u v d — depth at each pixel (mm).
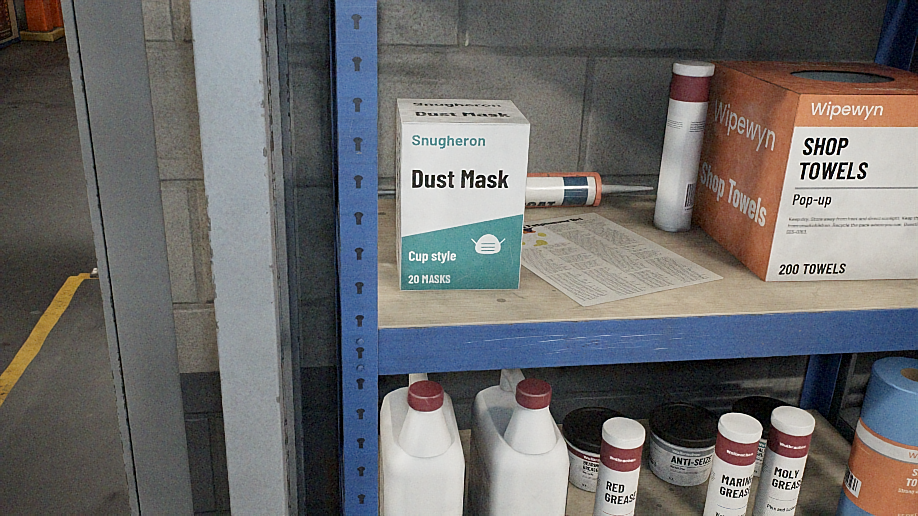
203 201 1275
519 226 967
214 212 687
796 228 1023
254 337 734
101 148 1382
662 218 1213
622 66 1300
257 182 683
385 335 894
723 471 1113
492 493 1095
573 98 1307
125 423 1576
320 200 1303
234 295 717
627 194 1383
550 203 1279
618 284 1020
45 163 6406
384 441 1108
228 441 769
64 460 2956
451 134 917
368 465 949
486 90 1280
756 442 1093
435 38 1239
